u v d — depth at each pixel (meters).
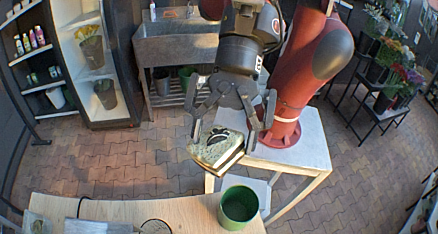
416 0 1.622
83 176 1.191
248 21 0.203
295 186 1.361
